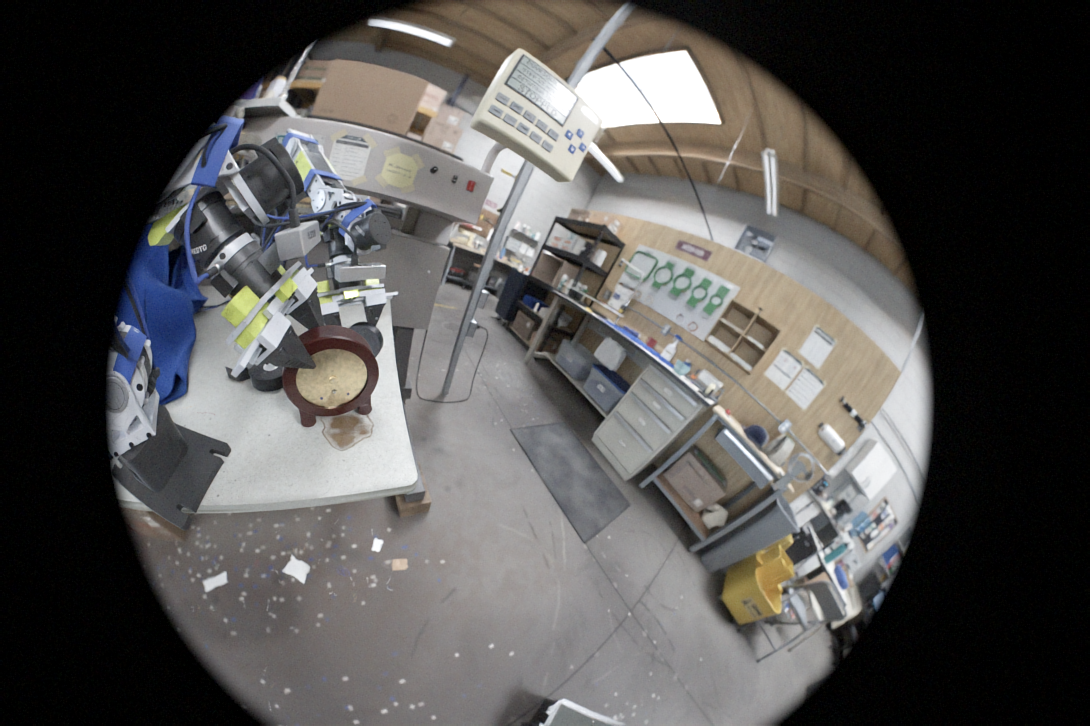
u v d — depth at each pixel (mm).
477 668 490
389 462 286
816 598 454
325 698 207
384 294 388
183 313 153
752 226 2080
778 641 634
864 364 562
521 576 845
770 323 1066
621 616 798
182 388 141
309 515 641
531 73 204
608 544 1143
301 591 434
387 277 701
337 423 287
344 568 578
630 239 2127
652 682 519
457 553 826
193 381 166
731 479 1467
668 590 979
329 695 223
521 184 849
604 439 1808
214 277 82
